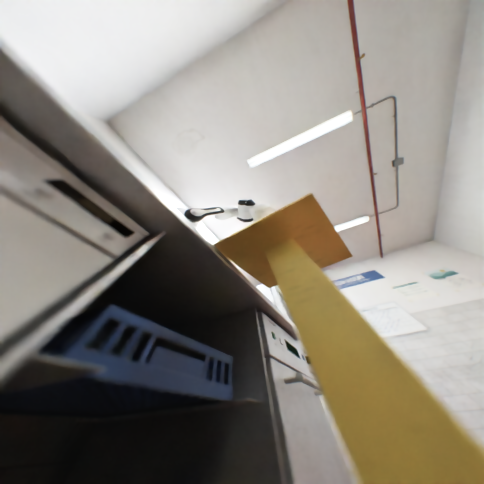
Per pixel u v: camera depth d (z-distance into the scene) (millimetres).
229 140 1724
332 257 522
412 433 126
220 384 348
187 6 933
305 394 509
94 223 256
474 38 1301
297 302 278
